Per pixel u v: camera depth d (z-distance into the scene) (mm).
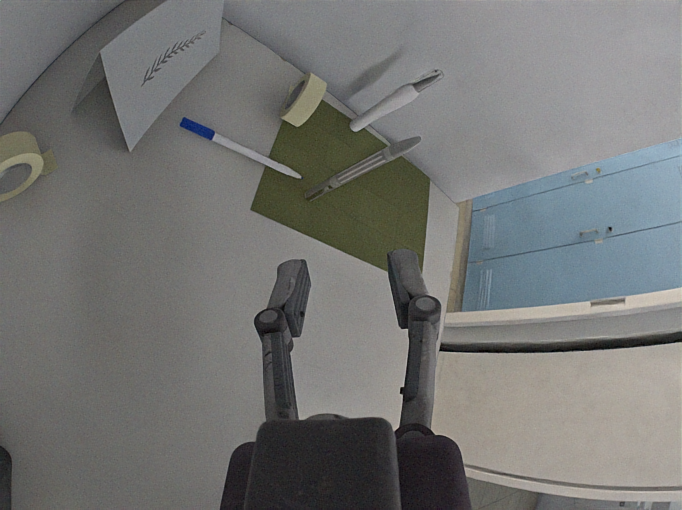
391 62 330
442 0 240
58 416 142
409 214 412
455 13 248
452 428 1320
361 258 346
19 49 110
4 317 130
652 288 964
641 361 789
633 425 698
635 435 671
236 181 270
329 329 306
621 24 171
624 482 601
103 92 196
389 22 281
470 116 367
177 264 227
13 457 104
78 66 179
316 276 307
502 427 1137
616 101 251
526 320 1229
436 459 55
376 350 339
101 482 147
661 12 130
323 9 282
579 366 1003
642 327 823
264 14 299
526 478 930
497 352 1431
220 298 245
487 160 427
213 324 237
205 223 247
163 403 198
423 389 81
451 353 1549
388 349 351
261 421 245
